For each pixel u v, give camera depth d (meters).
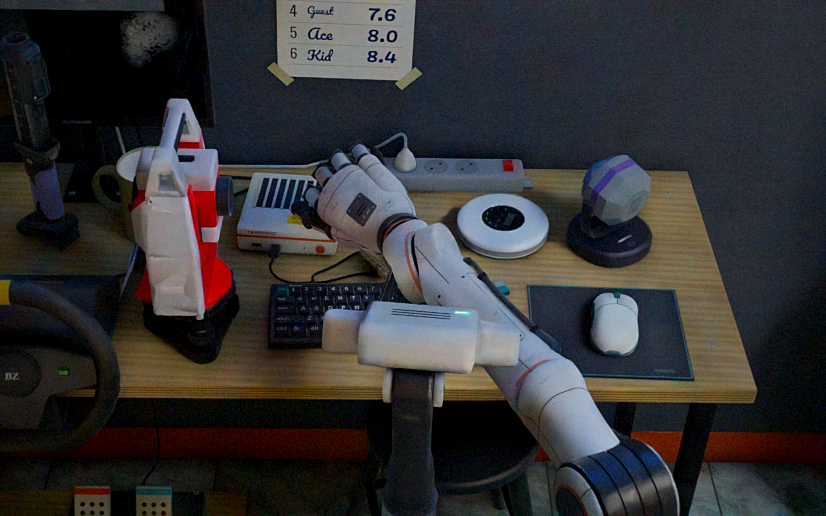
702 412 1.779
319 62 1.941
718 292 1.838
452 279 1.432
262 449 2.515
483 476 1.928
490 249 1.875
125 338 1.733
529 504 2.041
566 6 1.888
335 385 1.671
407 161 1.992
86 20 1.745
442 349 1.054
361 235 1.608
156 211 1.524
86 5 1.729
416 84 1.973
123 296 1.637
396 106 1.999
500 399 1.687
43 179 1.811
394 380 1.061
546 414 1.249
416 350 1.055
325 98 1.988
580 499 1.178
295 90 1.978
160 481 2.481
